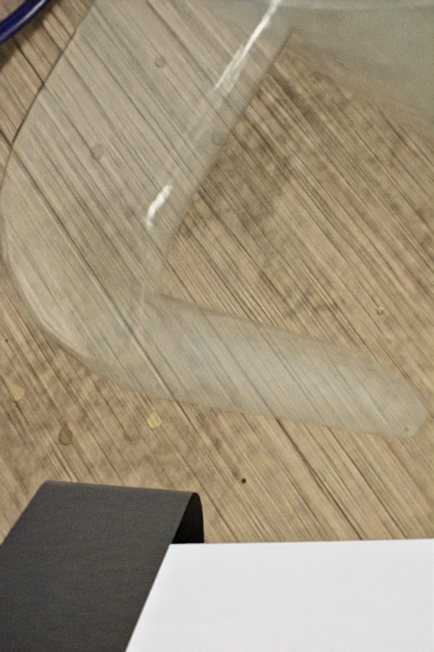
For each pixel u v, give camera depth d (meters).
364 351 0.277
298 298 0.285
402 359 0.273
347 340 0.279
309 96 0.292
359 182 0.283
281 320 0.286
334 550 0.052
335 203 0.285
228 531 0.284
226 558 0.051
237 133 0.298
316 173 0.288
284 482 0.280
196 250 0.298
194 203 0.300
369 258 0.279
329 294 0.282
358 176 0.283
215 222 0.297
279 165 0.292
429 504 0.265
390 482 0.270
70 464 0.304
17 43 0.330
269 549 0.052
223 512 0.285
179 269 0.299
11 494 0.310
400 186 0.279
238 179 0.296
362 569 0.050
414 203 0.277
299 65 0.294
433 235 0.274
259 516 0.281
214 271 0.295
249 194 0.294
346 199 0.284
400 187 0.279
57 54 0.324
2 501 0.311
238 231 0.294
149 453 0.296
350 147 0.285
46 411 0.309
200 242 0.298
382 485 0.270
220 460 0.288
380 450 0.272
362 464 0.273
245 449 0.285
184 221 0.301
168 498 0.053
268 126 0.295
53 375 0.310
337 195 0.285
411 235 0.276
